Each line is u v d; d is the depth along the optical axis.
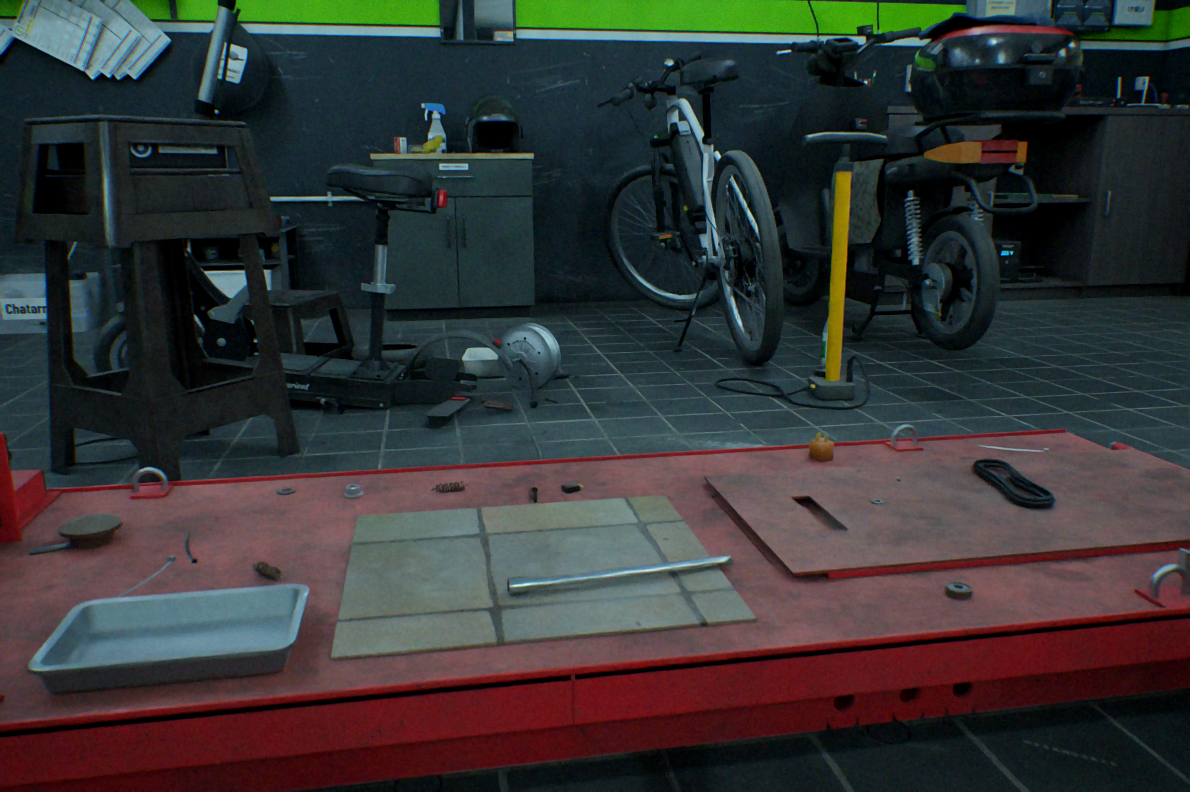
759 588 0.969
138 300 1.691
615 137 4.181
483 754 0.918
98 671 0.774
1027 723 1.024
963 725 1.023
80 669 0.764
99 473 1.896
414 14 3.918
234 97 3.677
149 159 1.729
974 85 2.512
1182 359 2.961
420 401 2.429
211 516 1.181
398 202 2.348
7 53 3.687
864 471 1.307
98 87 3.771
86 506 1.219
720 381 2.677
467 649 0.849
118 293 3.961
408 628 0.881
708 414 2.327
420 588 0.965
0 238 3.833
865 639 0.852
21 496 1.177
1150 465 1.326
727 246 2.797
